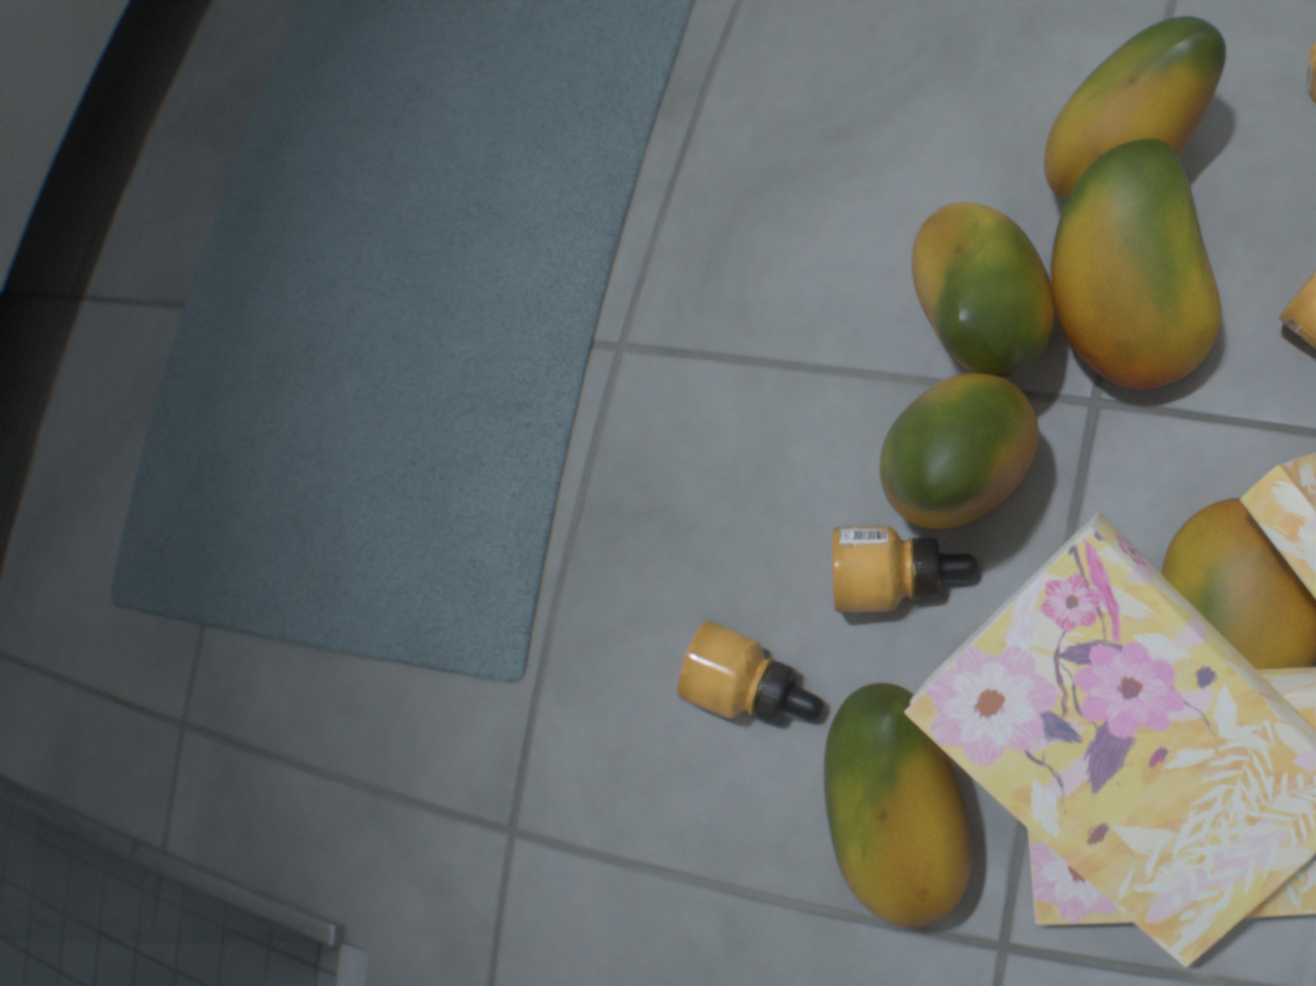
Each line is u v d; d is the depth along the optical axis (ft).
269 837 2.415
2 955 2.307
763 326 2.693
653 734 2.474
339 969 2.323
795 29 2.895
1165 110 2.458
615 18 2.912
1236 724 2.081
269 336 2.720
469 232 2.766
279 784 2.447
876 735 2.058
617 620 2.535
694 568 2.560
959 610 2.529
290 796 2.440
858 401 2.643
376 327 2.711
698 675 2.330
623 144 2.809
